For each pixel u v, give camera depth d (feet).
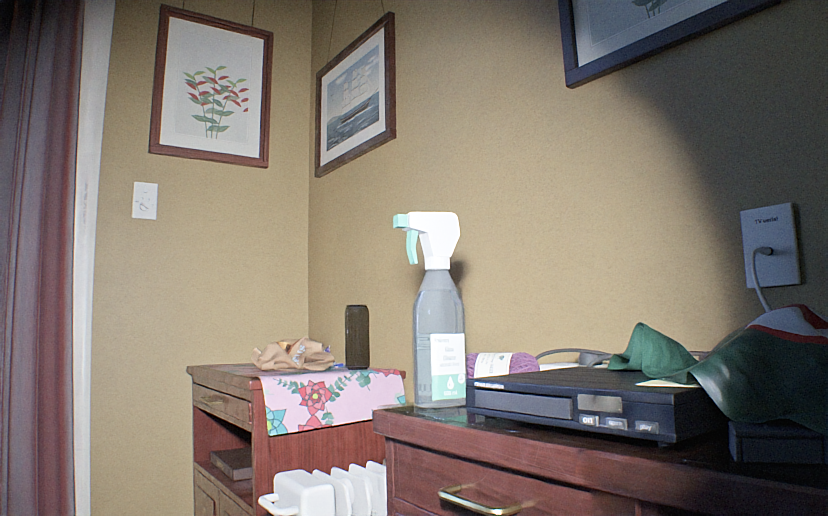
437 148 4.659
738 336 1.484
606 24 3.248
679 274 2.854
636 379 1.802
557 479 1.612
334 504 3.027
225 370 4.858
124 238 5.462
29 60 4.627
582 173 3.417
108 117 5.479
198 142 5.973
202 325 5.832
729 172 2.652
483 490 1.951
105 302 5.290
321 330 6.256
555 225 3.578
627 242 3.129
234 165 6.236
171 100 5.840
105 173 5.414
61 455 4.646
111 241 5.385
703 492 1.241
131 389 5.337
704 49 2.775
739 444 1.234
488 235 4.096
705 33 2.757
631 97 3.141
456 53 4.512
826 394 1.323
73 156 4.973
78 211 5.197
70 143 4.917
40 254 4.577
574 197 3.461
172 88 5.858
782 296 2.419
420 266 4.769
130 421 5.293
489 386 1.984
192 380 5.508
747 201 2.573
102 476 5.077
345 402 4.260
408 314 4.877
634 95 3.124
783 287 2.417
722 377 1.409
